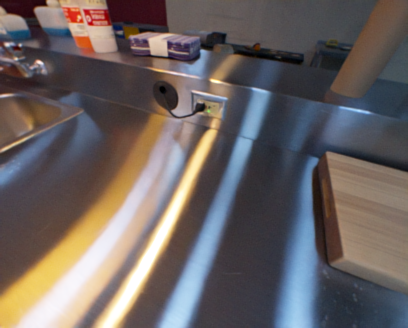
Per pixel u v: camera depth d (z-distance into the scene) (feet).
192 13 8.240
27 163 1.280
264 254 0.907
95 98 2.146
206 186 1.220
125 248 0.889
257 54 7.167
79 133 1.592
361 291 0.805
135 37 1.826
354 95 1.331
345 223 0.910
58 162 1.307
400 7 0.967
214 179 1.272
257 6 7.178
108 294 0.746
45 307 0.699
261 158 1.477
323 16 6.616
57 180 1.181
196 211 1.070
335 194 1.052
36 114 2.250
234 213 1.075
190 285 0.789
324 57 7.424
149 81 1.693
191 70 1.610
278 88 1.388
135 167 1.315
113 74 1.809
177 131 1.705
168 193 1.157
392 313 0.747
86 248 0.876
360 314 0.741
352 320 0.725
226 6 7.573
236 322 0.704
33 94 2.123
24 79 2.498
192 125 1.802
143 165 1.335
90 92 2.141
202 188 1.204
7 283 0.747
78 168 1.274
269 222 1.044
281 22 7.220
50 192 1.107
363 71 1.216
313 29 6.975
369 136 1.255
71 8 1.775
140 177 1.245
